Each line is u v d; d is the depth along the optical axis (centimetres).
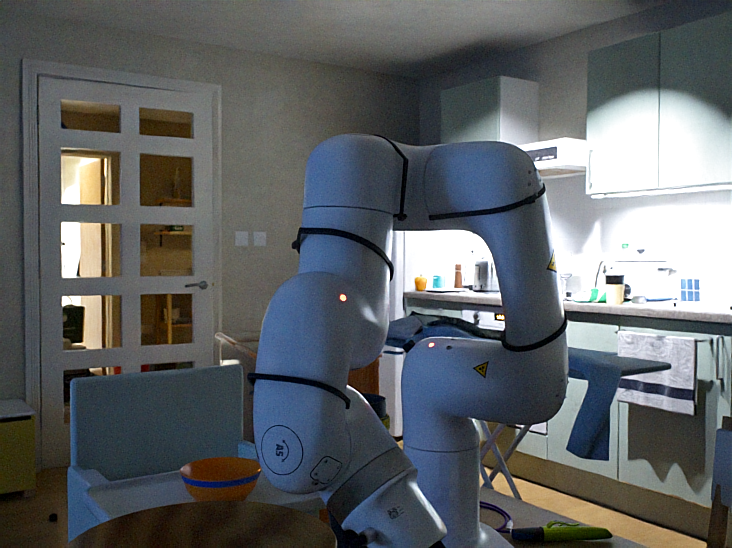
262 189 457.7
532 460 372.6
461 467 75.0
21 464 346.6
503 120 418.3
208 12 380.4
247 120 451.0
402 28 406.8
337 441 56.9
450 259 467.9
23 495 348.7
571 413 343.8
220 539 88.6
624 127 348.6
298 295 57.4
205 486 109.5
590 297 338.7
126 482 119.8
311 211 62.5
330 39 427.8
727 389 282.2
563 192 418.8
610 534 100.9
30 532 304.0
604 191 358.4
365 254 61.4
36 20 383.8
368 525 58.1
